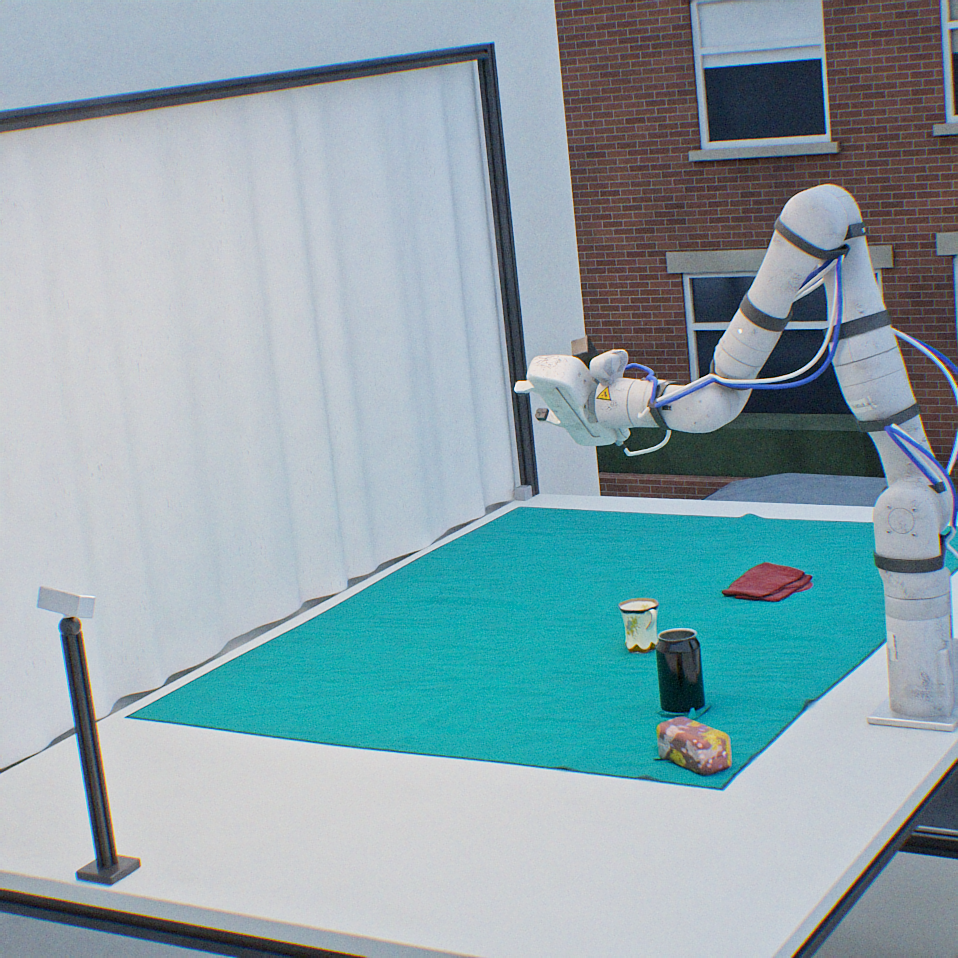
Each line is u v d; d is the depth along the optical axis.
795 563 3.589
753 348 2.777
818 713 2.857
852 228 2.685
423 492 3.959
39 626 3.065
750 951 2.181
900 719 2.770
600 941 2.242
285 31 3.605
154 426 3.280
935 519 2.696
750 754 2.725
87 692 2.513
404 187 3.897
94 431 3.173
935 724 2.743
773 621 3.281
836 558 3.593
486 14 4.201
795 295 2.729
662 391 2.861
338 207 3.726
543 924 2.298
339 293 3.719
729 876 2.369
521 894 2.381
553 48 4.451
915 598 2.731
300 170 3.616
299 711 3.097
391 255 3.848
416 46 3.975
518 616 3.456
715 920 2.262
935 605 2.734
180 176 3.335
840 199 2.684
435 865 2.488
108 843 2.561
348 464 3.771
